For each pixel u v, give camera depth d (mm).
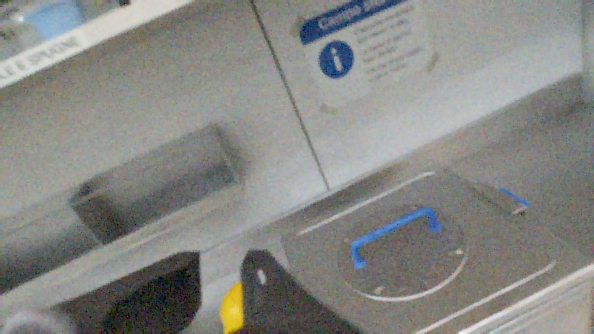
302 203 737
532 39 726
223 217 711
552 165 661
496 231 413
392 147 743
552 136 735
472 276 374
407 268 413
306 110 669
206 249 723
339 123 694
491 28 695
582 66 783
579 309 352
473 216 448
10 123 558
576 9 724
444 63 699
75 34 310
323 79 653
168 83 593
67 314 99
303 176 719
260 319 95
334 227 536
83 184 615
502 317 328
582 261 340
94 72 560
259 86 631
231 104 631
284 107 656
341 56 645
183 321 137
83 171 614
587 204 553
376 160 746
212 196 601
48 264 657
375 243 470
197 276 151
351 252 438
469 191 491
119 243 593
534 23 713
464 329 328
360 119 702
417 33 662
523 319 336
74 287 692
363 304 396
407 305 373
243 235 720
